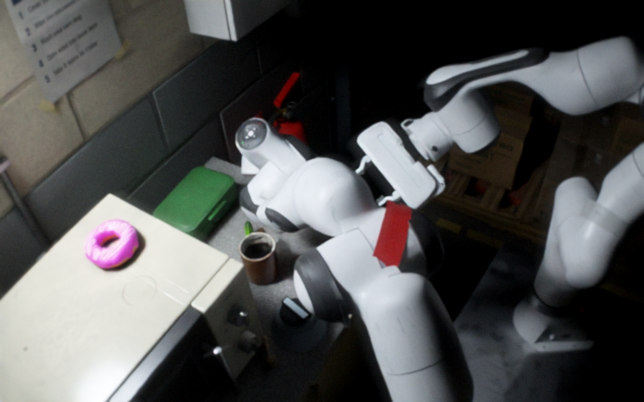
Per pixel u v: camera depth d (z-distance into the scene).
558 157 2.193
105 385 0.708
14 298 0.828
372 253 0.686
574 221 0.906
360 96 2.109
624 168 0.816
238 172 1.429
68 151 1.024
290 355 1.030
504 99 2.729
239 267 0.859
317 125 1.998
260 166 1.121
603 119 2.375
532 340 1.128
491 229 2.403
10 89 0.844
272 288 1.151
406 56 2.432
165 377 0.758
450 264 2.279
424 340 0.604
